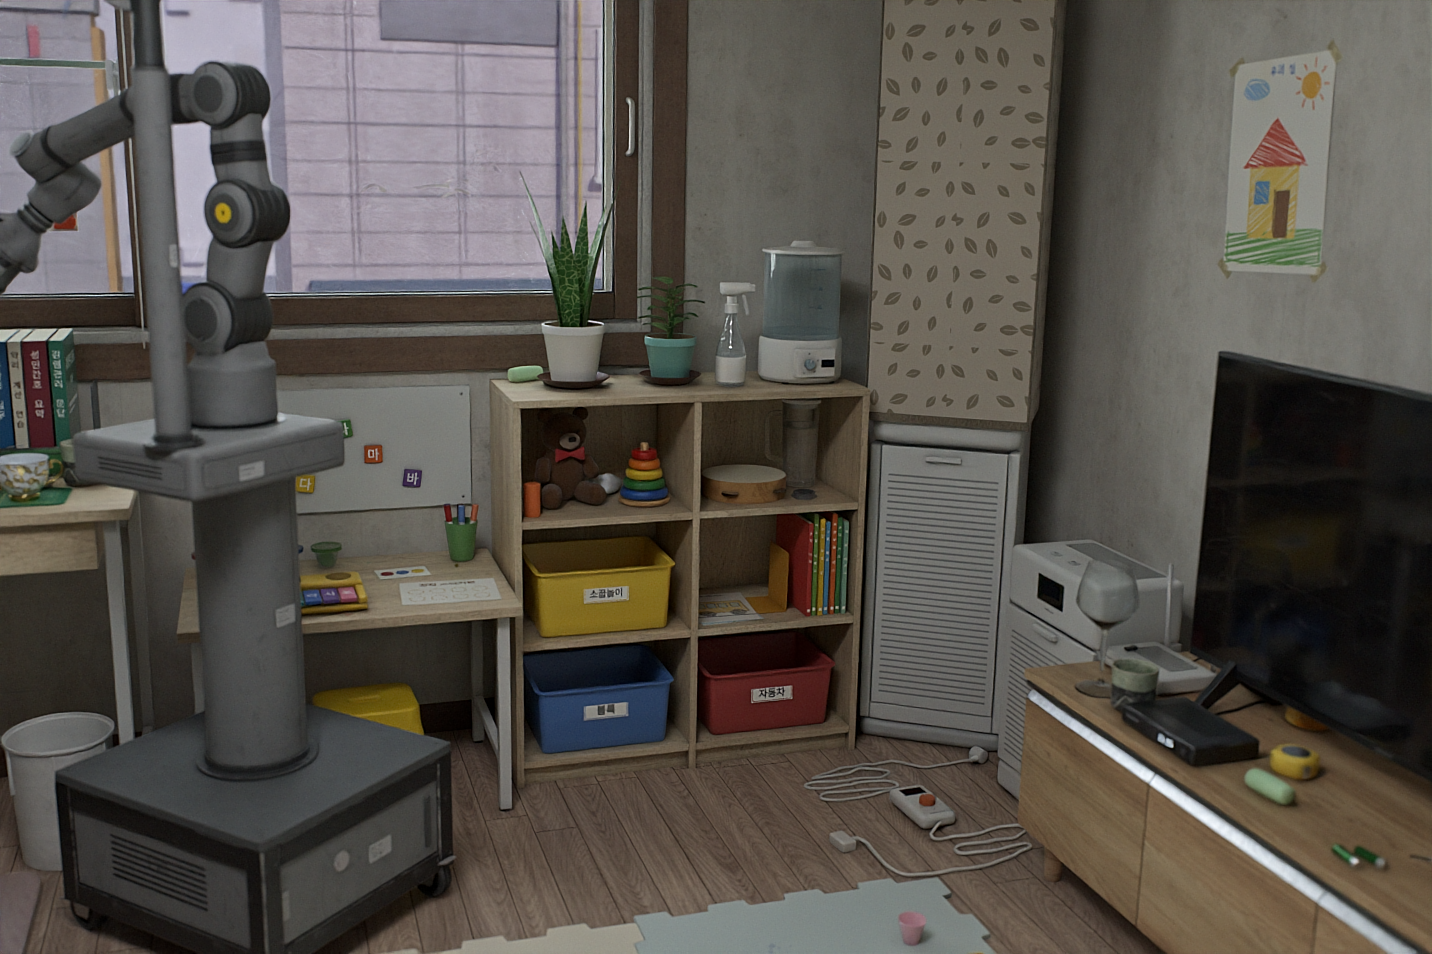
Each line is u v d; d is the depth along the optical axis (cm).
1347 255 248.3
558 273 311.7
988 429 318.9
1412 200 233.9
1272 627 239.6
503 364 325.0
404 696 296.1
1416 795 218.9
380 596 293.5
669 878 274.1
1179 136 291.2
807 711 332.3
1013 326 311.6
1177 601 279.9
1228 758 228.6
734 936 252.3
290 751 248.4
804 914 260.0
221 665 241.2
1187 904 226.2
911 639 334.3
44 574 306.0
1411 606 210.3
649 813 300.9
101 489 266.1
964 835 292.5
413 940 250.9
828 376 319.6
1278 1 261.6
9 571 251.2
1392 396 211.8
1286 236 262.3
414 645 334.5
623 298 333.8
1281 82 261.5
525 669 324.0
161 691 318.8
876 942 251.2
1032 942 254.0
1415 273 234.0
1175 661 265.8
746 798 308.7
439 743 260.5
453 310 322.4
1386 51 237.6
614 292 333.2
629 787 313.0
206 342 232.6
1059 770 261.1
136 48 206.8
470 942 248.8
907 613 333.3
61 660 310.8
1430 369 232.0
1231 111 275.5
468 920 257.8
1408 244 235.1
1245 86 271.0
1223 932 217.9
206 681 244.3
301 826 229.3
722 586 348.5
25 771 267.0
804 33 332.0
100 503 255.8
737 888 270.8
